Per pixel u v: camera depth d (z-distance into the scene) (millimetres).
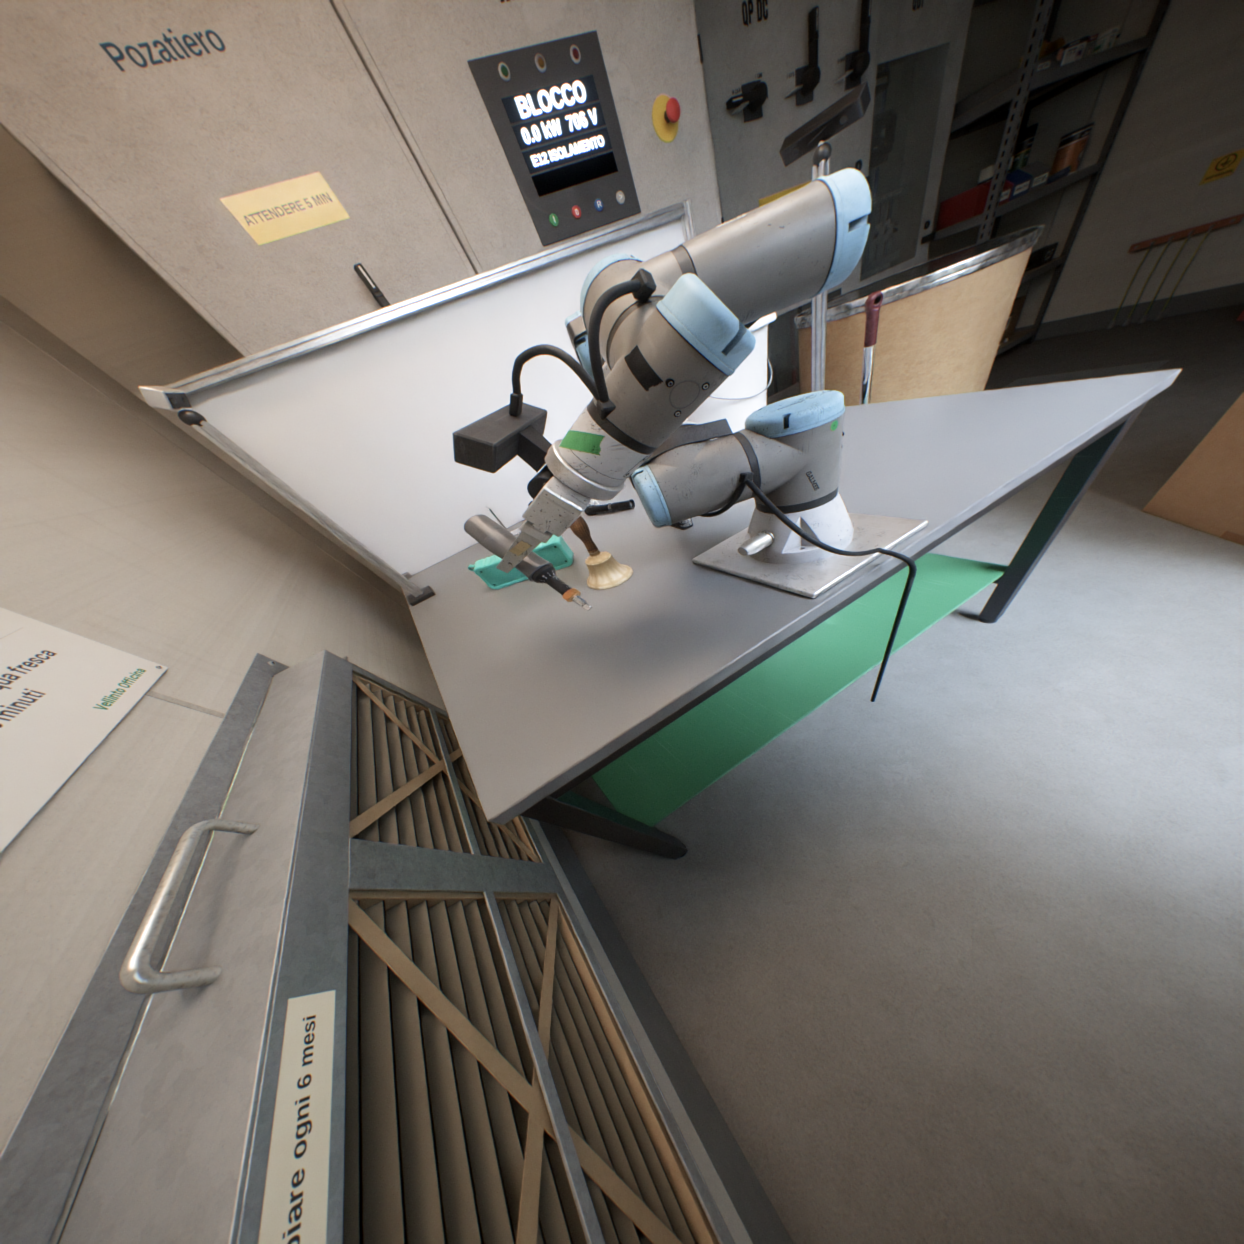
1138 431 1430
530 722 409
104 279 998
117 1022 205
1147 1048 470
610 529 776
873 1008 567
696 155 945
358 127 688
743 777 904
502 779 360
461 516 969
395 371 747
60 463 573
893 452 621
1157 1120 435
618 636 478
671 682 386
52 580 398
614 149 864
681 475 373
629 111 844
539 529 308
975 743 796
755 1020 596
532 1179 228
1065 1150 439
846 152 1357
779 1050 565
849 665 818
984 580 875
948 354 1056
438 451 861
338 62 642
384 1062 224
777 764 901
